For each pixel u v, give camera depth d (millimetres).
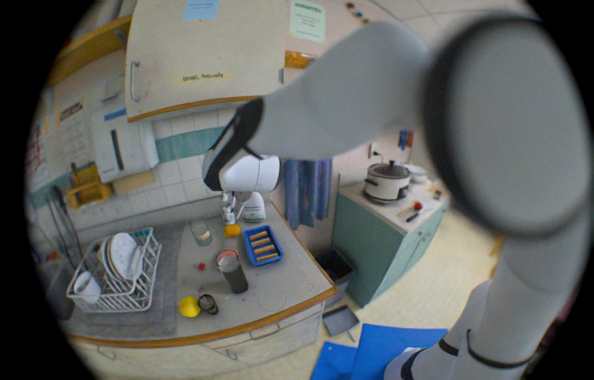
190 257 502
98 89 223
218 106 458
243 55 320
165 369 268
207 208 727
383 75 91
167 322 257
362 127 132
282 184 922
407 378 168
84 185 268
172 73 249
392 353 303
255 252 563
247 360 513
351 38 93
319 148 170
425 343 301
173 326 253
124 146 350
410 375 167
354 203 1007
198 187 680
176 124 523
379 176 844
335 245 1308
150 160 445
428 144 53
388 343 337
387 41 77
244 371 608
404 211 823
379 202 938
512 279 59
